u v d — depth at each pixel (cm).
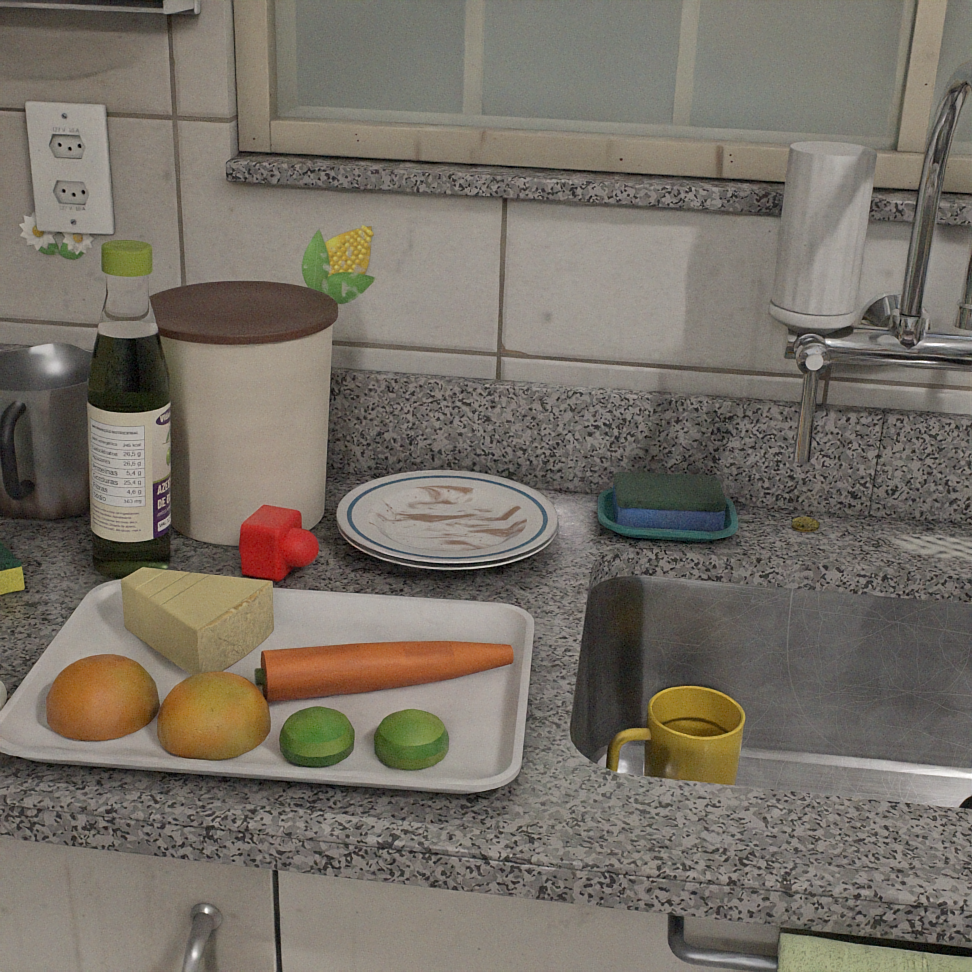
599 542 118.0
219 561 112.2
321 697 93.5
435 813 82.4
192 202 124.5
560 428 125.3
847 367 122.7
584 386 125.1
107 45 119.8
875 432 121.6
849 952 77.0
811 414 111.2
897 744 120.6
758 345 122.9
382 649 93.3
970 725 119.1
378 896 85.1
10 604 104.4
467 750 88.3
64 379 125.3
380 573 111.2
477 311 125.1
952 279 118.4
